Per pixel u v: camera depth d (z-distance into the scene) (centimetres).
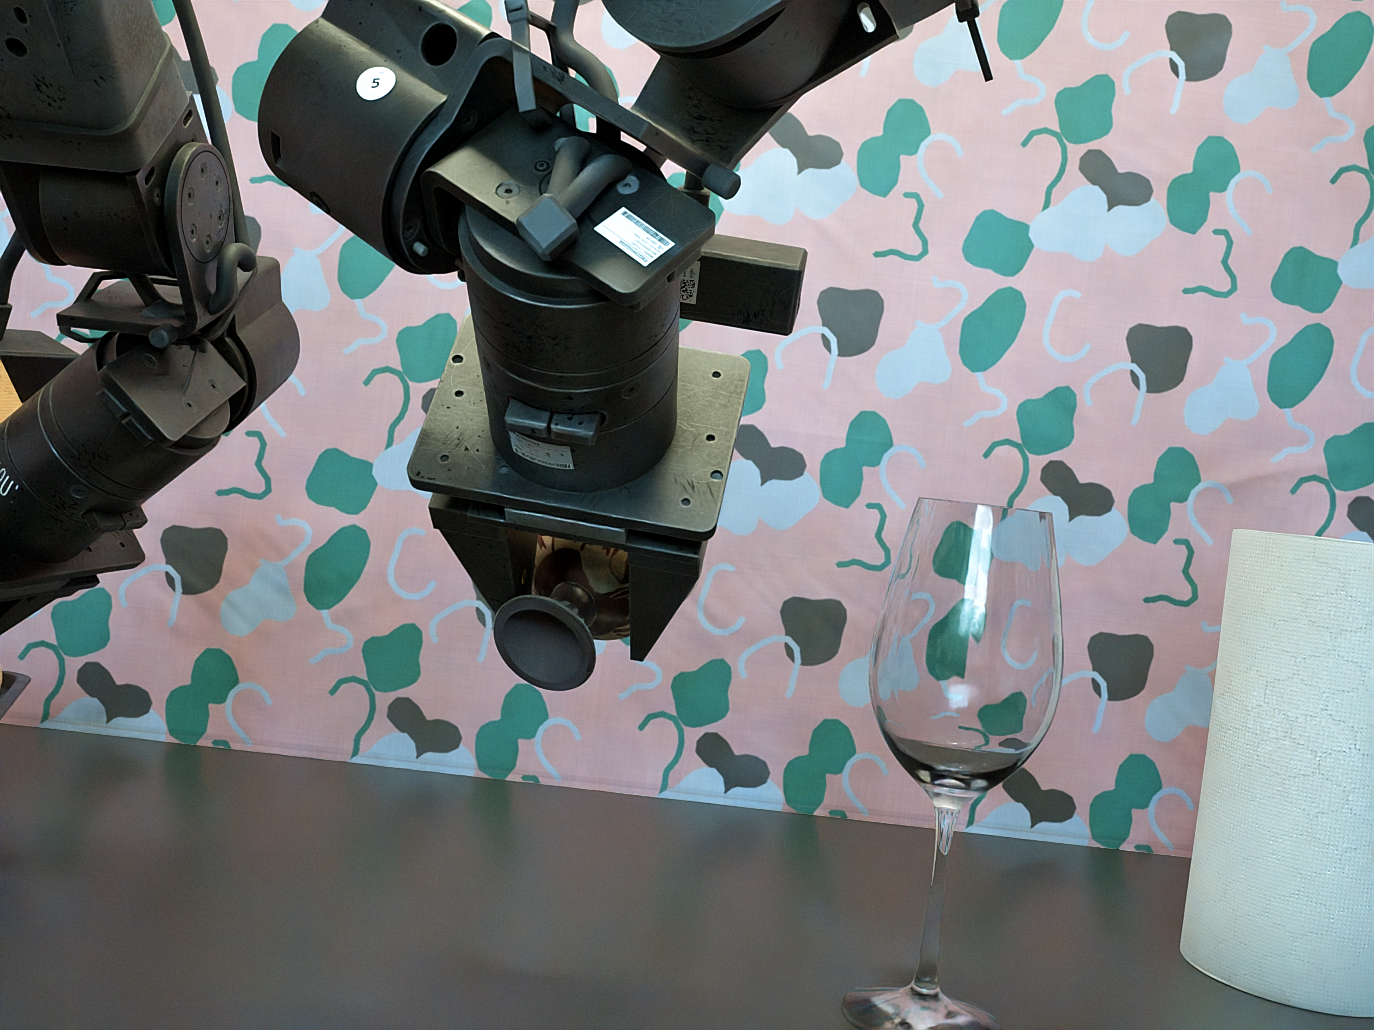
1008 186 91.8
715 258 47.1
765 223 91.7
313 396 91.8
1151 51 91.6
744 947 65.2
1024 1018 60.3
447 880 70.0
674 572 45.4
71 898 61.4
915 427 92.2
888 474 92.3
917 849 86.9
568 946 62.6
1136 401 92.3
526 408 39.5
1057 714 92.9
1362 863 65.1
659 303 37.2
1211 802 70.1
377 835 76.4
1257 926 66.8
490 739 92.5
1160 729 93.0
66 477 53.9
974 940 70.2
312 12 91.0
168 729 92.3
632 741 92.6
